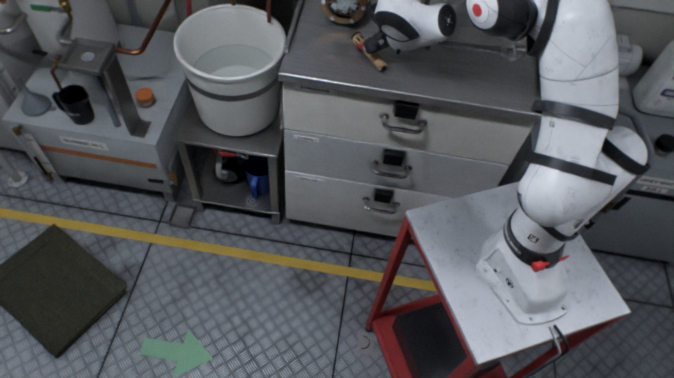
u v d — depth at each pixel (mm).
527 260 1038
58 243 2007
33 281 1917
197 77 1538
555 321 1095
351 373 1835
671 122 1780
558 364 1899
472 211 1234
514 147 1508
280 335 1893
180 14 2104
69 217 2106
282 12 1772
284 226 2145
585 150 802
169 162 1870
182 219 2131
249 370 1819
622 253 2105
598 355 1927
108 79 1594
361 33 1484
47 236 2020
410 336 1666
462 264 1155
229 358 1837
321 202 1926
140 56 2048
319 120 1544
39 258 1968
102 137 1826
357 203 1893
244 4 1769
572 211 824
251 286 1991
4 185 2170
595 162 807
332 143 1625
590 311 1112
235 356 1842
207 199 2077
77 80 1958
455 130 1487
